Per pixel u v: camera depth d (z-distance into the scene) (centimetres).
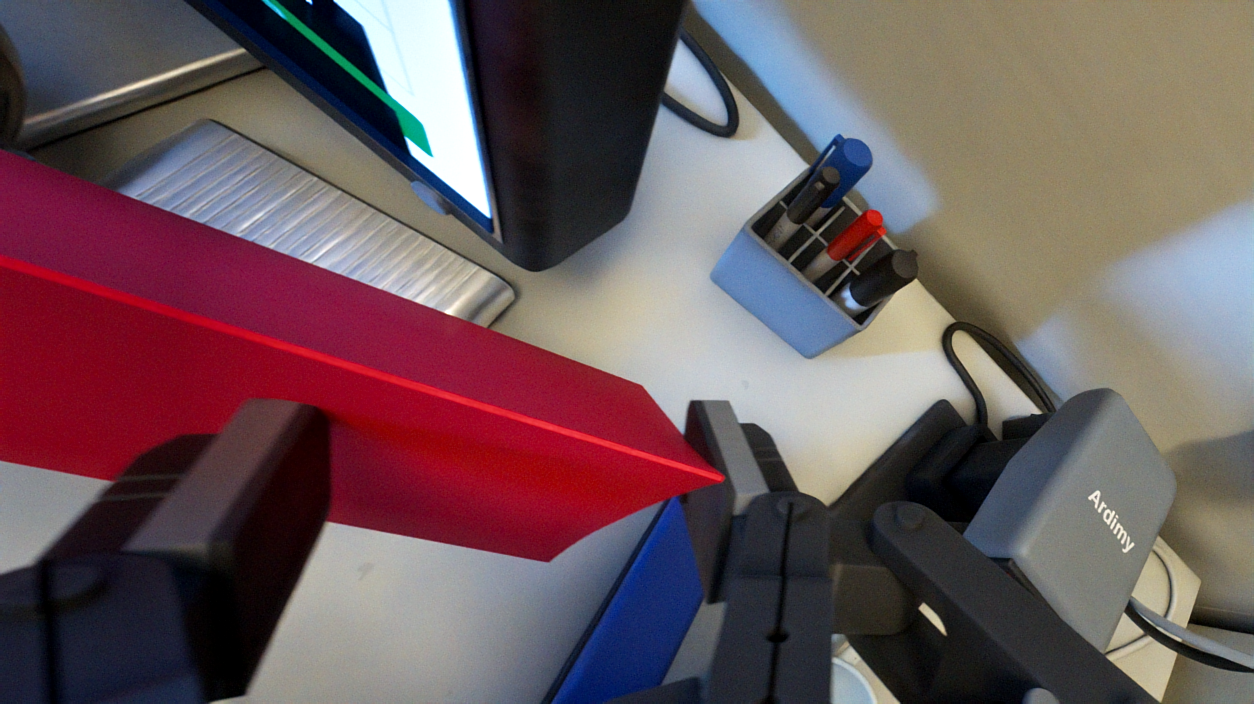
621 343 31.9
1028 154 34.1
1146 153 30.5
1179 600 56.0
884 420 40.6
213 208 22.0
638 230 33.5
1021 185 36.0
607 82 13.4
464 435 9.1
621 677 25.1
